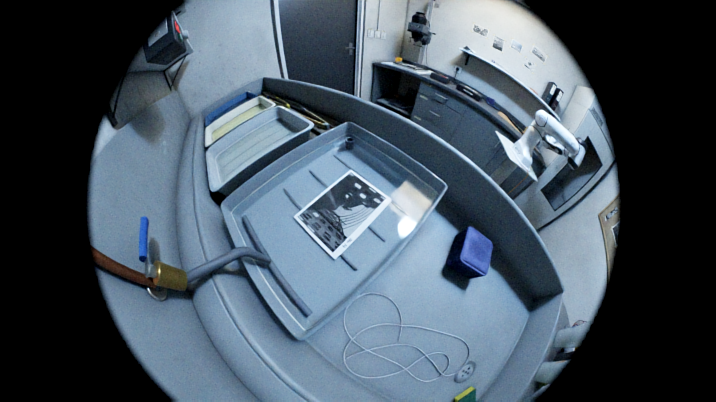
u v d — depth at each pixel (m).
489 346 0.172
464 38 0.622
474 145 1.099
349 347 0.215
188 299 0.112
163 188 0.164
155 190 0.131
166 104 0.187
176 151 0.265
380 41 1.013
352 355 0.204
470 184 0.294
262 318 0.172
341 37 0.832
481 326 0.211
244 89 0.657
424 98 1.178
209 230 0.203
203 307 0.119
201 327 0.097
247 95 0.685
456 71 1.014
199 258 0.156
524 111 0.688
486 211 0.291
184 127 0.371
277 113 0.487
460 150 1.258
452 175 0.323
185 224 0.181
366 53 1.079
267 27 0.406
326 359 0.196
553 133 0.251
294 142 0.385
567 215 0.434
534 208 0.828
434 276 0.288
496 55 0.516
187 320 0.082
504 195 0.233
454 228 0.345
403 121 0.334
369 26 0.789
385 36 0.967
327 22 0.630
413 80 1.517
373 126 0.416
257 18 0.298
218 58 0.368
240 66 0.532
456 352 0.187
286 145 0.371
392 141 0.404
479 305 0.241
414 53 1.188
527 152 0.477
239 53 0.449
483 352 0.167
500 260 0.294
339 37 0.823
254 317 0.157
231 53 0.408
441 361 0.182
